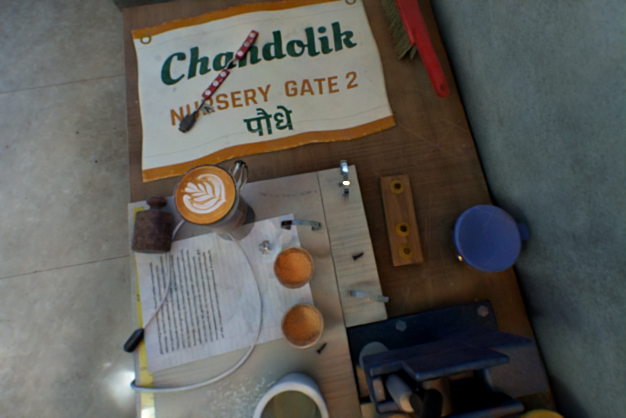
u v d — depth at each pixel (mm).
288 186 574
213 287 531
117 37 1594
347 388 499
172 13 700
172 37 683
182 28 689
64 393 1222
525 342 360
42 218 1378
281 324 484
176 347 509
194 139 631
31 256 1340
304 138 631
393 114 650
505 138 561
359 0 712
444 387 320
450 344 409
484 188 615
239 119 641
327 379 501
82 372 1239
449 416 312
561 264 483
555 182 468
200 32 688
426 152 631
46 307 1293
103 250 1349
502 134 568
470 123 663
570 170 438
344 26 695
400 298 566
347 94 658
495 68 556
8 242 1352
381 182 595
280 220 559
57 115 1491
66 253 1344
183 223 556
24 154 1445
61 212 1385
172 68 667
